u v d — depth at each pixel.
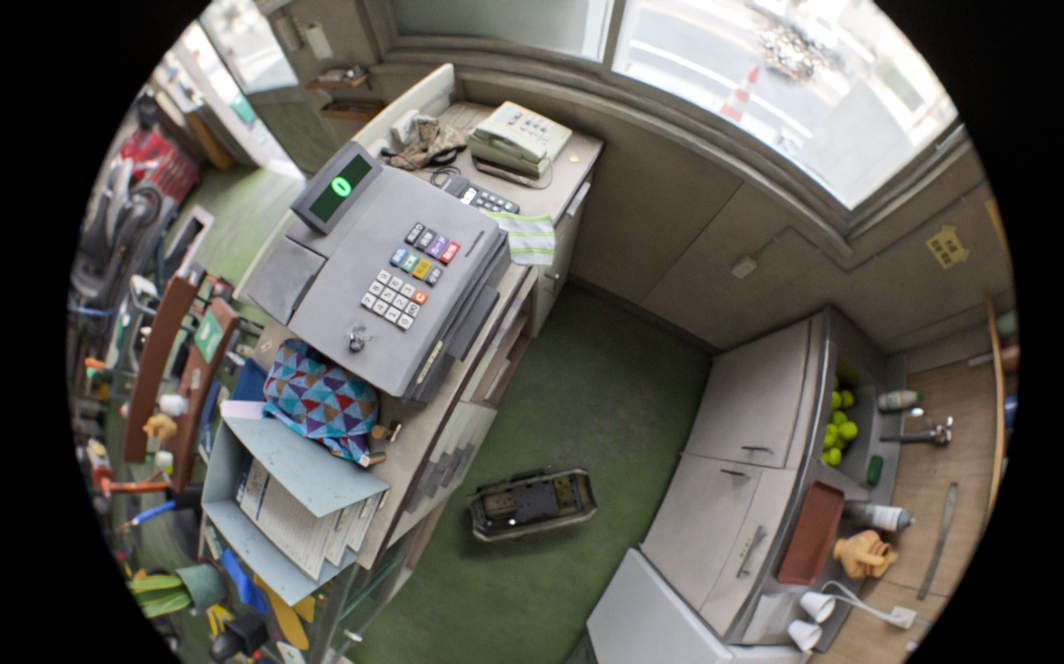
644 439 1.353
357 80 0.635
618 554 1.210
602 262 1.231
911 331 0.516
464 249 0.415
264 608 0.333
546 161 0.598
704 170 0.614
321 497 0.290
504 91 0.642
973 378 0.252
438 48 0.601
